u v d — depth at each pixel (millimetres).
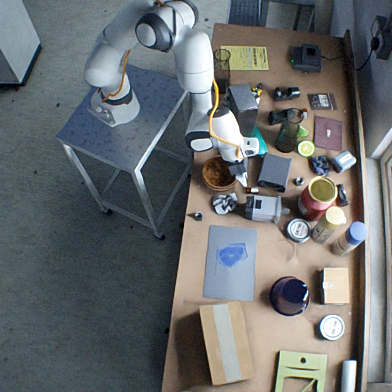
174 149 2562
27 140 2625
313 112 1611
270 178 1439
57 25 3097
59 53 2953
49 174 2511
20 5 2500
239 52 1750
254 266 1358
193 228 1419
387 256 1424
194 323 1285
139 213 2390
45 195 2451
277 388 1177
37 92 2797
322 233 1303
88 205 2417
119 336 2099
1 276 2238
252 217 1397
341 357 1223
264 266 1358
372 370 1270
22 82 2783
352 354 1225
